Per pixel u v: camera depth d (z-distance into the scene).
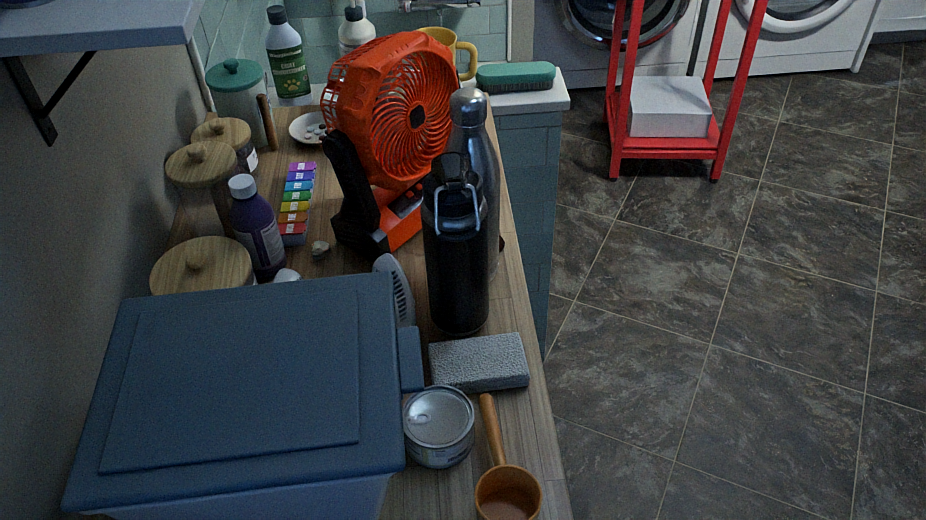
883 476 1.778
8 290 0.708
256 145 1.290
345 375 0.698
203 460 0.639
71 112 0.863
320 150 1.289
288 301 0.769
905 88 3.000
